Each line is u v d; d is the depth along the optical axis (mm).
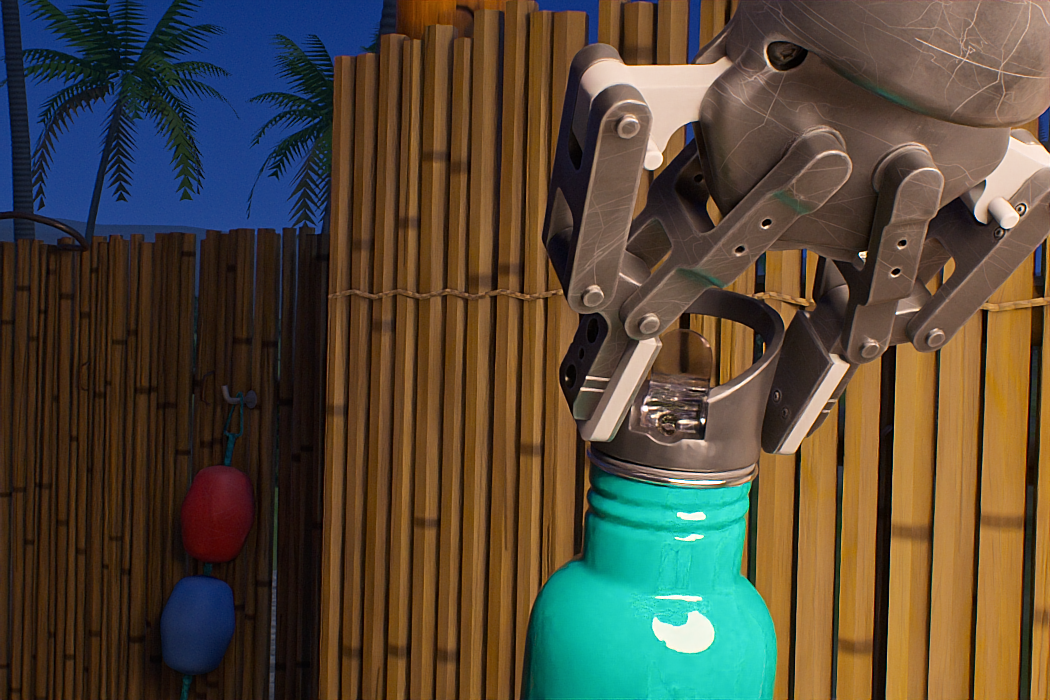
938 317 375
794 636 1124
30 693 2062
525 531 874
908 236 344
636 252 358
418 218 958
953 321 377
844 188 336
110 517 1877
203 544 1576
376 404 980
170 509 1775
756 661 388
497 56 907
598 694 380
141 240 1854
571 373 375
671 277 340
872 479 709
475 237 909
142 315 1823
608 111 302
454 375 923
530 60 874
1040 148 364
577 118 318
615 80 307
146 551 1835
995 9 280
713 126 316
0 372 2110
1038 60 290
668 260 341
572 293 335
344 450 1017
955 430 669
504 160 890
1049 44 288
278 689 1618
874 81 292
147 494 1833
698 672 377
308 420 1575
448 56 939
